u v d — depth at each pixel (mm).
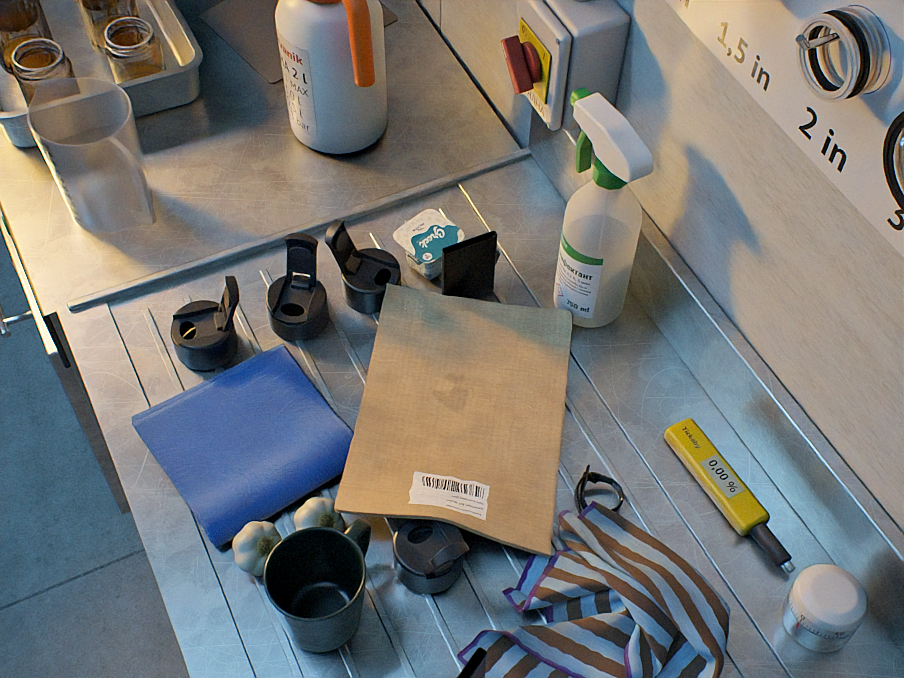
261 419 1206
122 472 1178
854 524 1075
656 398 1239
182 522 1147
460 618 1097
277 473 1154
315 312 1255
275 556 1035
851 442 1067
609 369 1260
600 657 1067
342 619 1014
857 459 1068
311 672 1065
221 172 1464
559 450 1196
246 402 1216
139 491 1166
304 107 1428
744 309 1151
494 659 1071
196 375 1253
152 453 1178
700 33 1039
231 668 1063
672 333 1265
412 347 1266
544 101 1211
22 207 1423
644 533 1138
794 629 1075
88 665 1957
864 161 900
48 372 2294
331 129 1443
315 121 1438
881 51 832
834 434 1087
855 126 896
